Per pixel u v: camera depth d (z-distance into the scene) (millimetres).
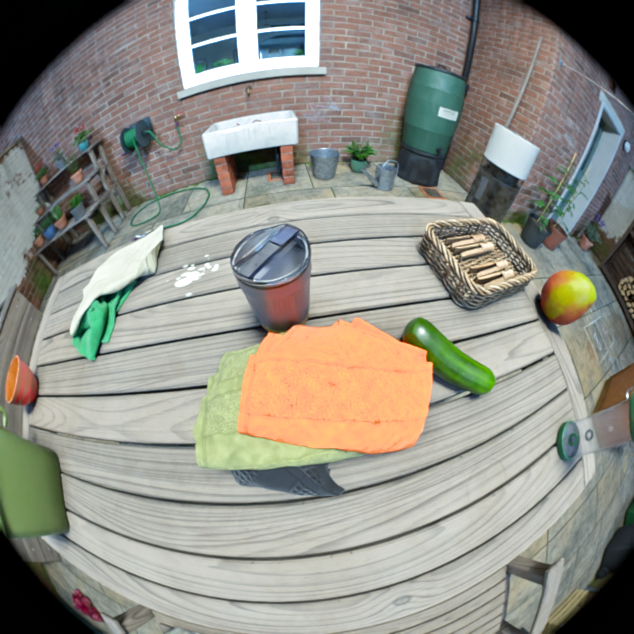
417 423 218
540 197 1473
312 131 1763
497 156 650
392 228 428
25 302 722
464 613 206
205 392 273
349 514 208
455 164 1995
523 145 516
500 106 1014
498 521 182
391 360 244
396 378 230
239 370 237
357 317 329
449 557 167
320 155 1828
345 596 153
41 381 240
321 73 1197
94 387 257
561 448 207
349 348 242
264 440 188
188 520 189
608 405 692
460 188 2011
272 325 284
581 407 245
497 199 798
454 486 217
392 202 478
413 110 1327
